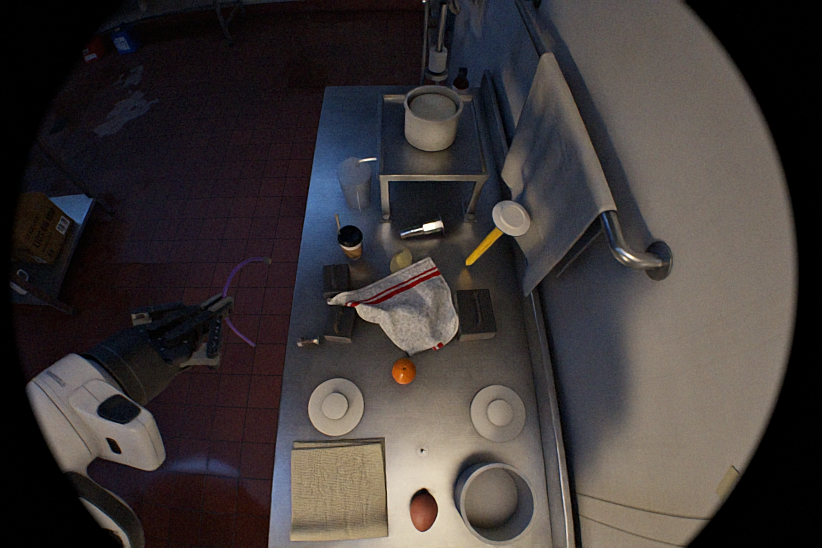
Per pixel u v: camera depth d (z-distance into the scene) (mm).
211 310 396
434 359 853
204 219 2013
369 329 885
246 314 1753
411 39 2889
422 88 897
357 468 737
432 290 909
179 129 2372
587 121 635
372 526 673
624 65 505
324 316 899
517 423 775
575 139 551
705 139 363
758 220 297
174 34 3023
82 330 1688
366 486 720
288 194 2099
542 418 770
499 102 1205
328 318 849
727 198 338
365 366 843
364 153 1156
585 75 628
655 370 461
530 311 854
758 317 298
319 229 1018
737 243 327
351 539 669
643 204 489
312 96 2518
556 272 707
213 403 1554
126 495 1345
